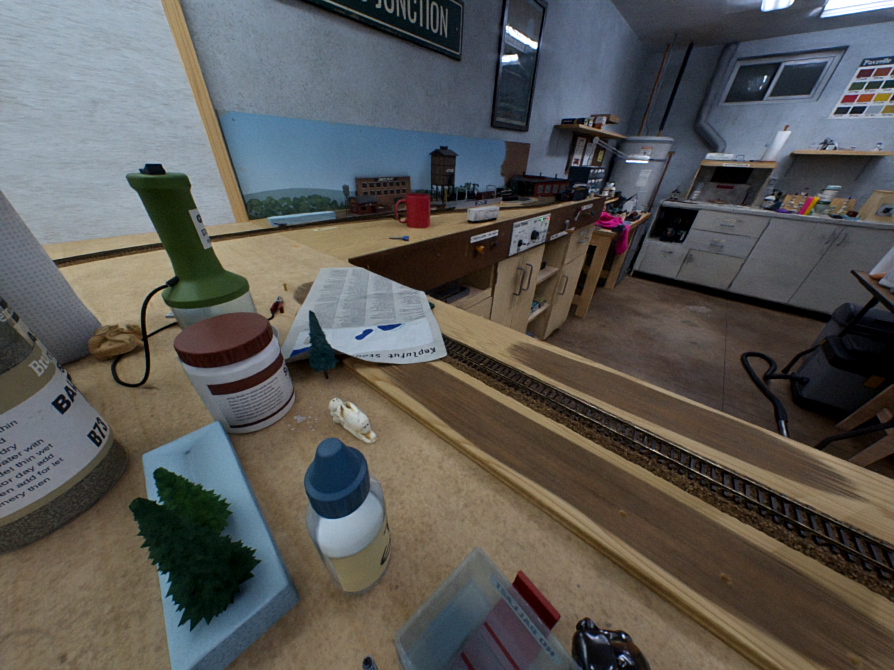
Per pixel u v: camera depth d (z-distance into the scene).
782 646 0.145
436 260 0.864
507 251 1.178
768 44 2.742
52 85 0.615
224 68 0.810
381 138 1.225
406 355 0.338
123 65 0.672
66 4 0.593
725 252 3.048
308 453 0.241
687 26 2.564
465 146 1.614
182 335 0.225
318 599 0.163
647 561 0.174
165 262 0.610
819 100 2.680
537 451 0.236
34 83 0.599
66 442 0.181
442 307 0.478
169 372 0.320
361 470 0.129
